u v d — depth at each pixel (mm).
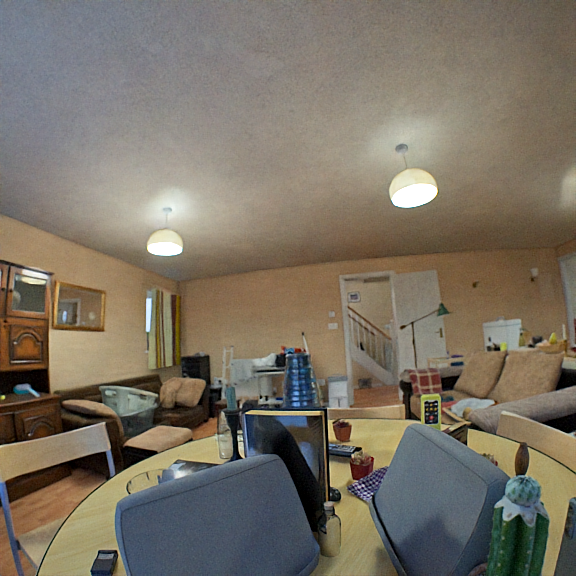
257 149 1524
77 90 838
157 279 4120
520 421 631
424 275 3848
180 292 4723
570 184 1611
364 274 4130
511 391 1381
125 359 3198
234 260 3824
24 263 1851
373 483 534
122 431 1957
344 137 1438
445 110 1139
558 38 541
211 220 2474
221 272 4426
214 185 1884
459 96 1022
